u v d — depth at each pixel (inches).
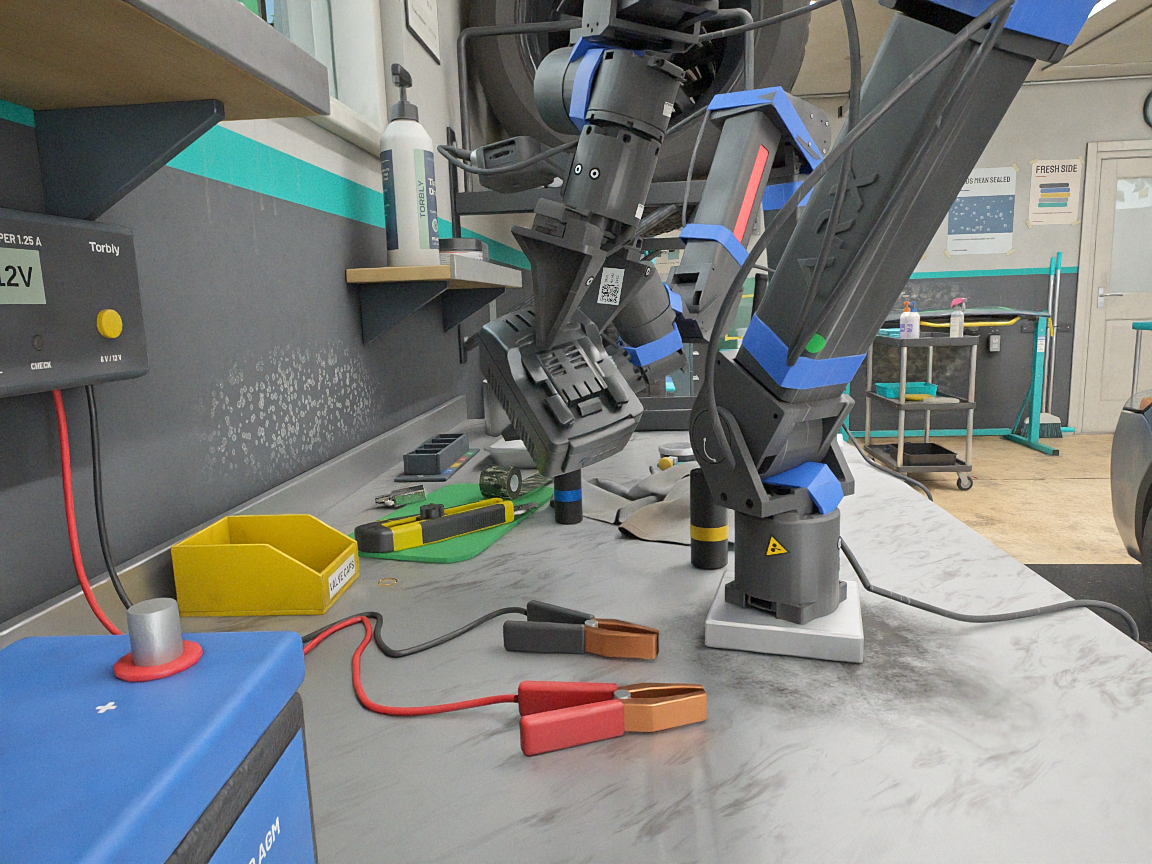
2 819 5.74
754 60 54.02
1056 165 210.82
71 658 8.45
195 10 12.69
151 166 16.86
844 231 14.38
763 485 18.19
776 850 10.86
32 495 16.70
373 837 11.42
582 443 19.93
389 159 34.54
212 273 23.83
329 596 20.31
